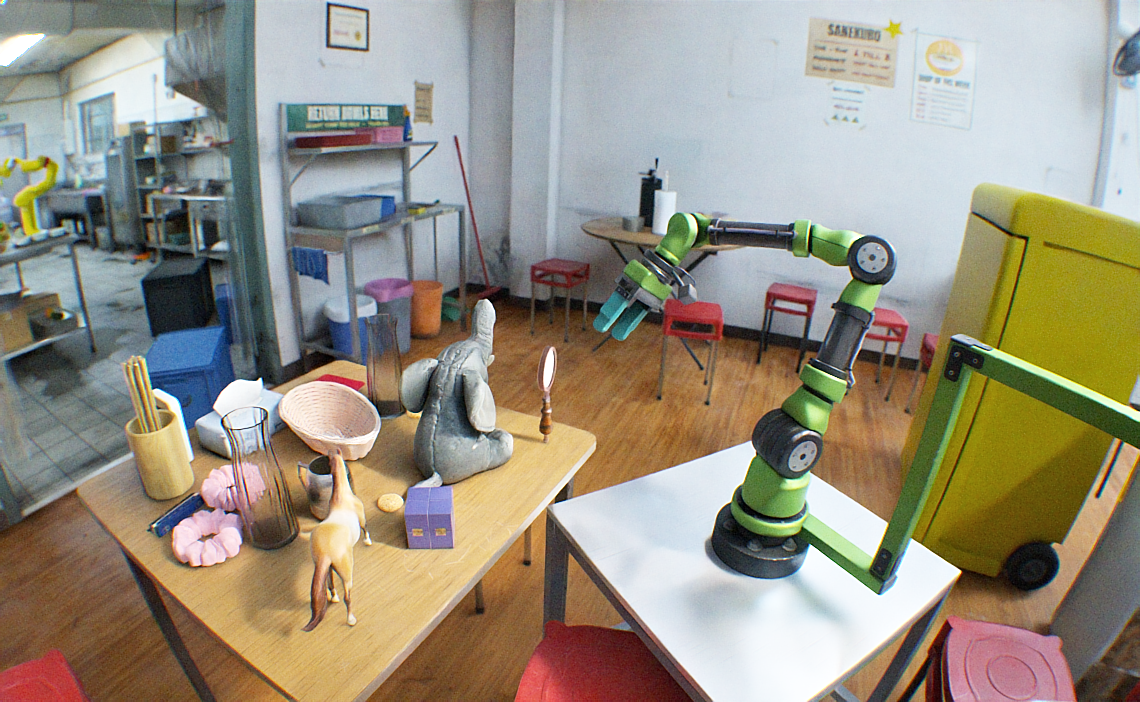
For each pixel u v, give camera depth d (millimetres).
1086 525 1736
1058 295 1244
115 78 5908
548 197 3853
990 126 2650
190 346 2483
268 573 683
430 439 879
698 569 859
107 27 4052
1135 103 2052
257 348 2804
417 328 3499
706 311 2766
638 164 3664
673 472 1126
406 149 3421
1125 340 1160
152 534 716
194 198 4756
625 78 3497
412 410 907
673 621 756
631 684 838
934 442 615
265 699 1160
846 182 3149
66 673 676
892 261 731
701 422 2652
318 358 3110
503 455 950
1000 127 2623
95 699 1015
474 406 845
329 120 2791
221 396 941
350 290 2634
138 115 5866
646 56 3390
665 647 712
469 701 1239
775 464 797
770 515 824
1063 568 1534
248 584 658
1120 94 2087
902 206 3046
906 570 825
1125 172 2218
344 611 639
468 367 893
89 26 3870
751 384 3070
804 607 769
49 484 1801
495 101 3922
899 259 3154
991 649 819
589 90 3622
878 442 2469
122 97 5937
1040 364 1320
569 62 3607
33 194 2804
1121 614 865
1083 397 436
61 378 2711
